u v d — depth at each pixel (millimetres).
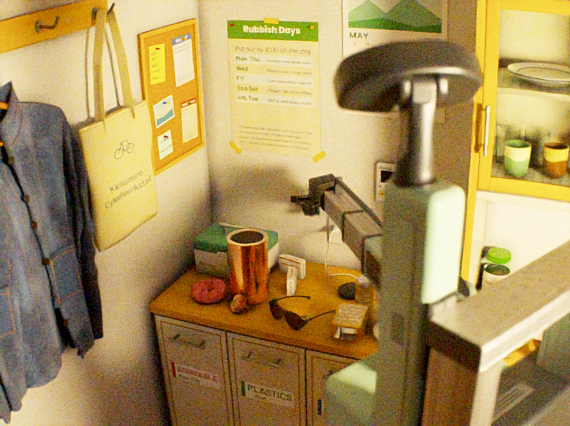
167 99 1974
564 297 1053
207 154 2263
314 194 1904
